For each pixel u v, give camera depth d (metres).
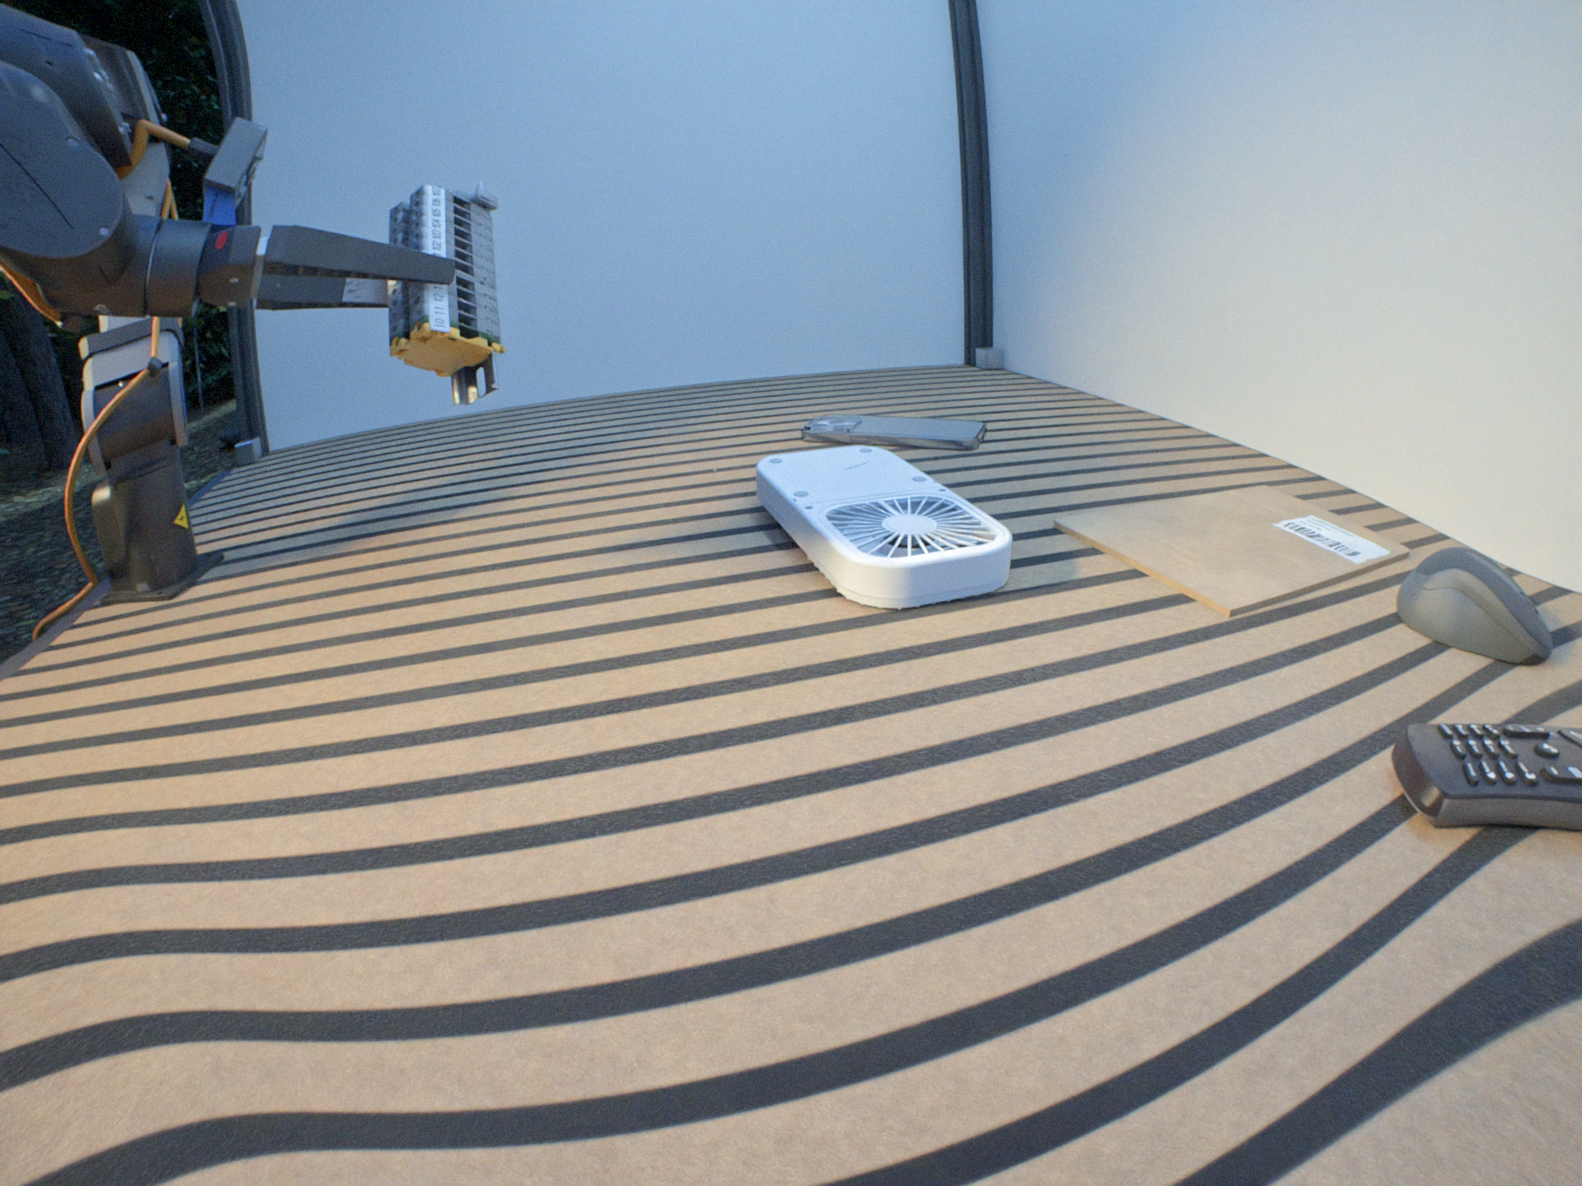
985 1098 0.158
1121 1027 0.171
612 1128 0.154
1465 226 0.394
